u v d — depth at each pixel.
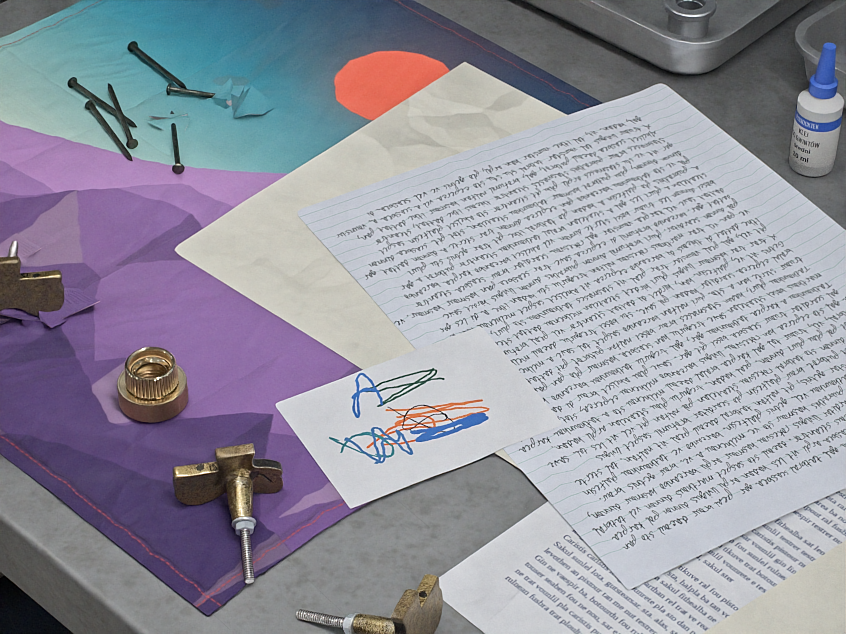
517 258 1.030
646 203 1.062
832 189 1.076
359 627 0.848
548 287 1.014
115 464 0.926
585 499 0.913
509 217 1.052
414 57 1.156
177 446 0.936
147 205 1.059
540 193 1.067
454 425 0.945
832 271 1.024
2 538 0.913
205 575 0.880
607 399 0.959
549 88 1.136
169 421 0.947
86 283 1.014
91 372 0.969
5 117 1.111
